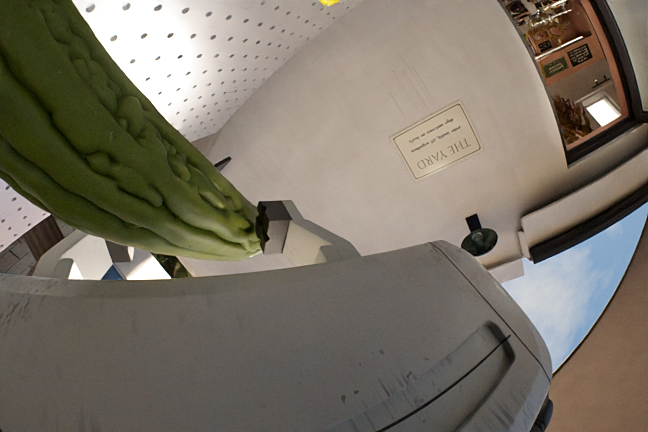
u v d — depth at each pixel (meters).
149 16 0.196
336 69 1.310
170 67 0.337
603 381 0.231
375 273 0.062
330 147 1.583
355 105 1.383
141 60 0.262
